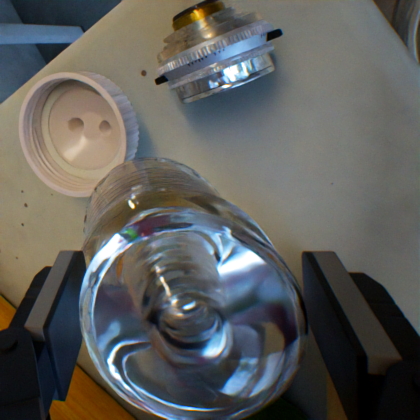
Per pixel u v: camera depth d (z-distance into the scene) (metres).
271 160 0.210
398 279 0.188
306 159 0.200
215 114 0.222
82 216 0.292
